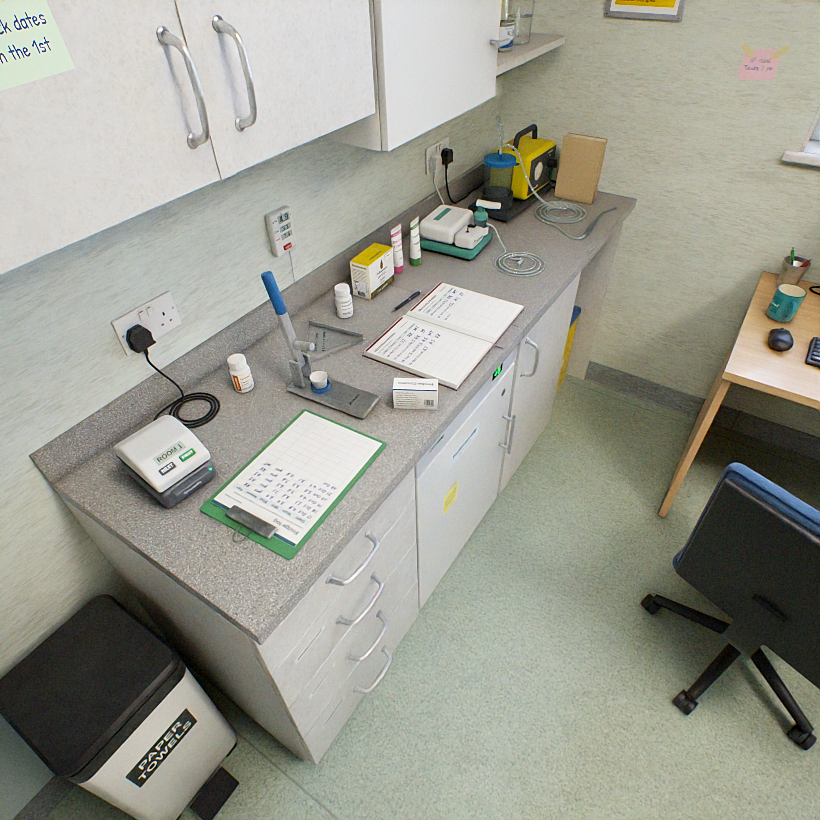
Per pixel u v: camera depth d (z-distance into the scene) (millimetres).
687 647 1746
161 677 1135
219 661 1289
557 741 1561
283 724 1317
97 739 1049
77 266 1021
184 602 1075
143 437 1059
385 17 1020
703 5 1663
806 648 1165
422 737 1576
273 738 1583
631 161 2028
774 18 1594
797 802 1445
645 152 1985
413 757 1540
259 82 856
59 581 1244
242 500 1077
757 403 2308
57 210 681
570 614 1834
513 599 1877
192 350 1312
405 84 1139
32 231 666
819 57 1590
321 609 1109
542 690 1661
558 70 1985
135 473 1079
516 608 1853
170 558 990
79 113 662
